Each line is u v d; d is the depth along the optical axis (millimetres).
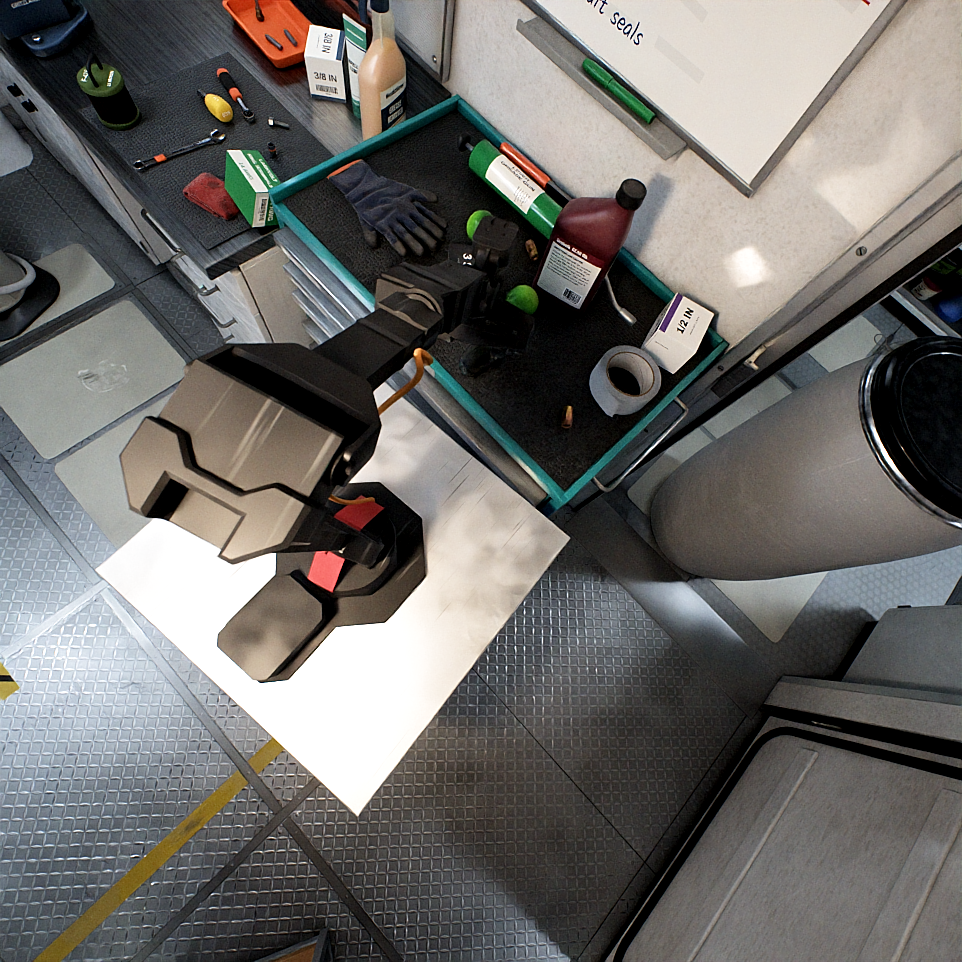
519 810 1479
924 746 1198
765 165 645
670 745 1605
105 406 1650
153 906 1278
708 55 617
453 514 706
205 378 242
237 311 1142
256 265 941
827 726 1448
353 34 898
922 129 527
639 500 1857
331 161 853
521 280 859
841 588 1880
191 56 1007
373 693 618
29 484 1541
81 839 1297
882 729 1269
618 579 1748
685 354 796
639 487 1874
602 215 673
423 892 1379
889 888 1004
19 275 1655
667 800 1552
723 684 1691
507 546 704
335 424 277
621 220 668
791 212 669
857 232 629
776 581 1844
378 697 618
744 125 637
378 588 649
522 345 575
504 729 1541
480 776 1490
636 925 1387
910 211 540
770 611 1803
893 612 1774
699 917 1258
